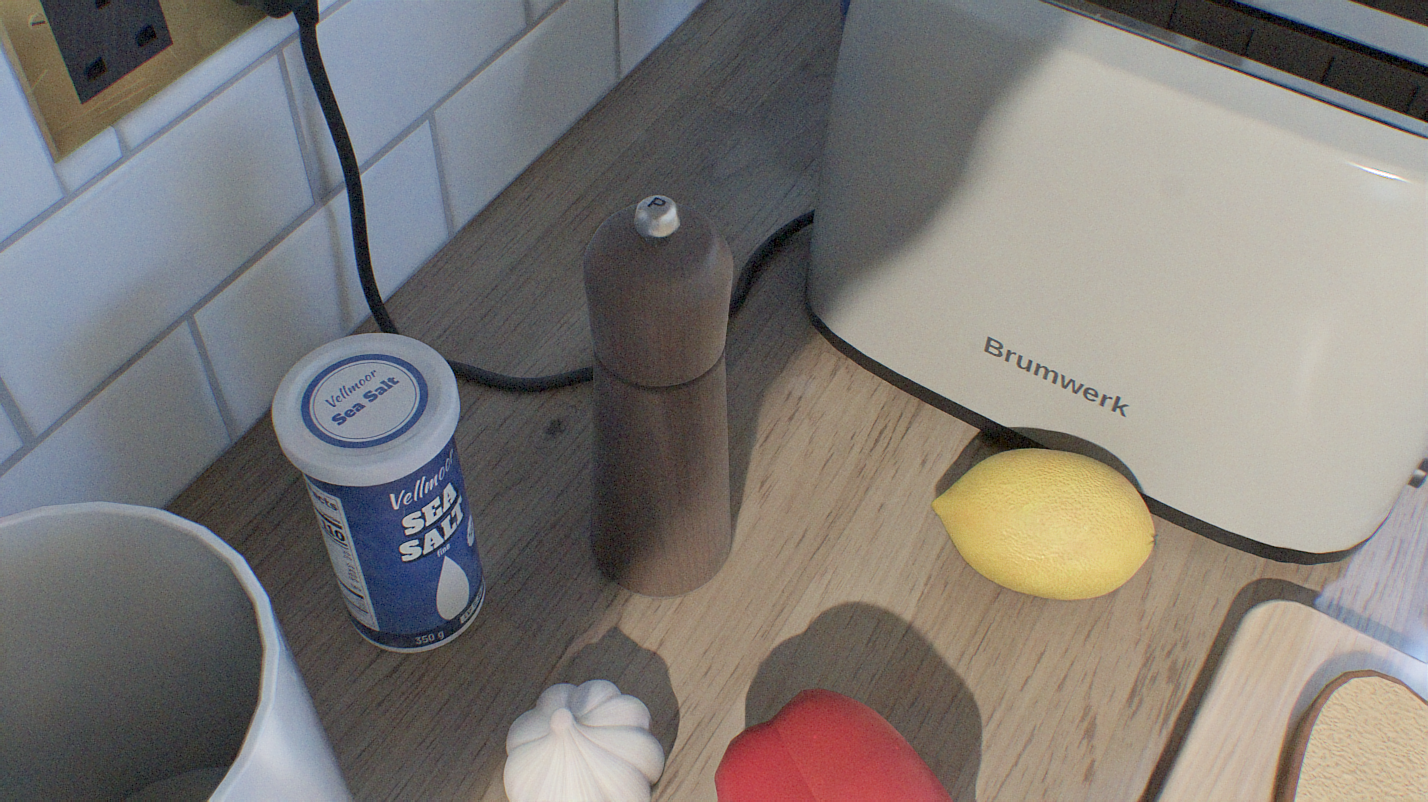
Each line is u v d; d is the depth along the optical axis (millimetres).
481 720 493
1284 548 528
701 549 509
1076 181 470
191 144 483
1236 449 504
